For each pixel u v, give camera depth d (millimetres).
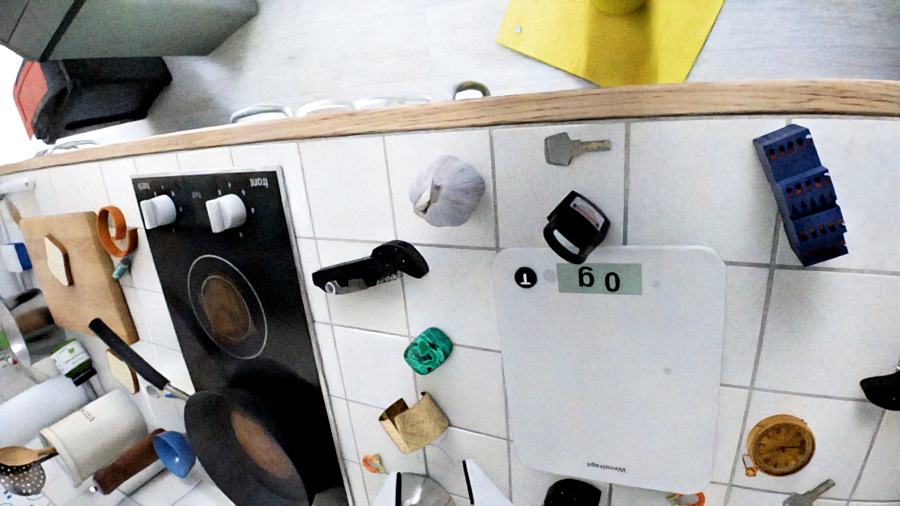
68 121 1586
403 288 435
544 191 344
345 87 1429
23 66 1395
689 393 325
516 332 374
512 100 331
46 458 669
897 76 815
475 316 408
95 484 683
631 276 317
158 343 691
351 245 445
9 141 2736
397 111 375
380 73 1360
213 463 665
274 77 1539
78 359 820
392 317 452
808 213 235
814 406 303
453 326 423
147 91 1762
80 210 678
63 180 677
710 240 303
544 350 368
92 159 613
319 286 463
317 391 536
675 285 306
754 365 316
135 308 690
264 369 569
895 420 277
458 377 441
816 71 895
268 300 520
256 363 573
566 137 321
